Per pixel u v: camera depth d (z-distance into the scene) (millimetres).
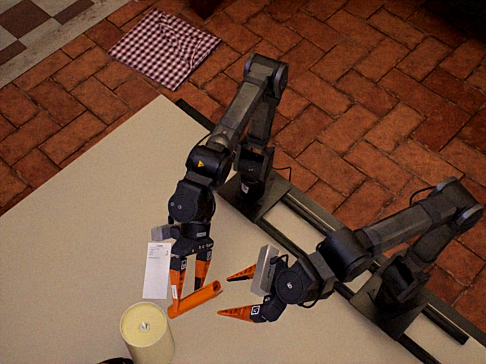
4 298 1579
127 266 1620
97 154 1807
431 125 2724
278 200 1687
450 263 2381
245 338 1515
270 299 1135
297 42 2996
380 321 1505
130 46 2972
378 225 1107
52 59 2962
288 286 1049
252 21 3074
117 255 1637
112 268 1618
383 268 1422
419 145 2669
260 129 1512
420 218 1133
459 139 2683
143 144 1823
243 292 1578
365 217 2490
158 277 1602
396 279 1404
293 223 1679
